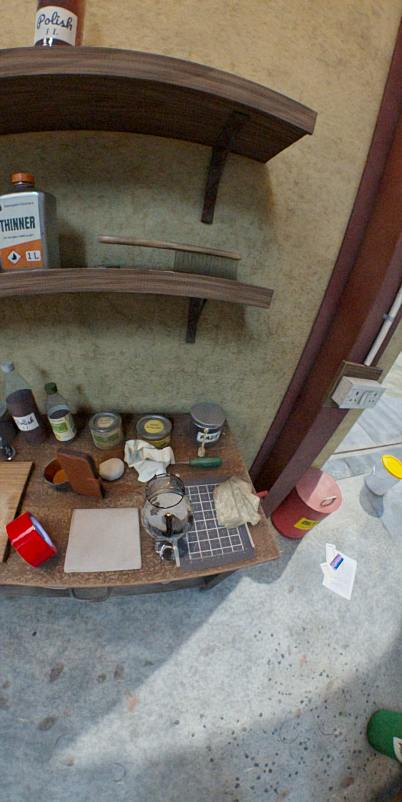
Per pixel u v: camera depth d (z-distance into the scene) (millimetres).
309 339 701
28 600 730
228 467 644
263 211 426
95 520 444
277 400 884
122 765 319
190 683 613
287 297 598
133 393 722
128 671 615
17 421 507
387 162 318
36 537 311
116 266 412
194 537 460
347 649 726
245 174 360
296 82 207
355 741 380
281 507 1222
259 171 357
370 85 188
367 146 303
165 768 333
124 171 318
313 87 212
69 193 320
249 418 922
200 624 825
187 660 690
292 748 398
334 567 1098
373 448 2115
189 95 162
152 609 849
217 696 578
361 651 709
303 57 163
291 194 399
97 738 380
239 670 671
